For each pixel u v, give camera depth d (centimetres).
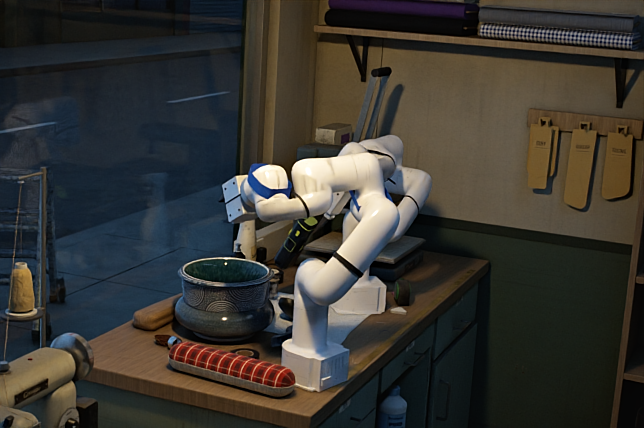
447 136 368.7
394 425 319.3
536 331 368.7
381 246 238.5
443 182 372.1
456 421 362.1
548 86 352.4
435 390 331.4
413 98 371.0
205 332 270.6
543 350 369.0
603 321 359.1
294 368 248.9
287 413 235.5
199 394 243.5
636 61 340.3
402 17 349.4
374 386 278.6
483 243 370.5
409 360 304.6
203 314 270.5
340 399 249.4
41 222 236.4
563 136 353.4
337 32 356.0
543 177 352.2
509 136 360.3
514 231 365.2
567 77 349.5
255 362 245.4
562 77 350.1
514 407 376.7
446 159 370.3
